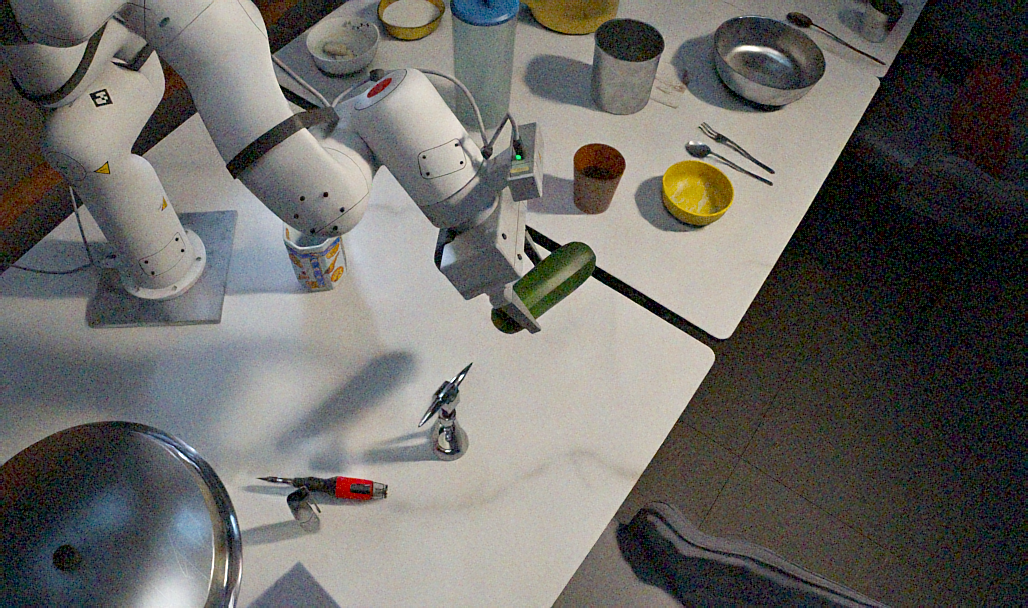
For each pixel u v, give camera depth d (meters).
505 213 0.688
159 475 0.834
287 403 0.929
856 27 1.386
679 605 1.081
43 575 0.763
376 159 0.659
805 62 1.251
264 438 0.904
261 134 0.555
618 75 1.138
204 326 0.980
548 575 0.834
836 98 1.269
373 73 0.647
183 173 1.118
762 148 1.192
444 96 1.220
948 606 1.516
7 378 0.925
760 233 1.100
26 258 1.026
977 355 1.856
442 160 0.631
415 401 0.939
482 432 0.921
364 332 0.986
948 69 2.472
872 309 1.916
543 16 1.298
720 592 1.056
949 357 1.849
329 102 1.205
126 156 0.797
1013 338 1.888
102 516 0.803
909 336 1.877
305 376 0.950
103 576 0.768
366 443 0.907
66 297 0.994
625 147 1.176
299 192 0.584
